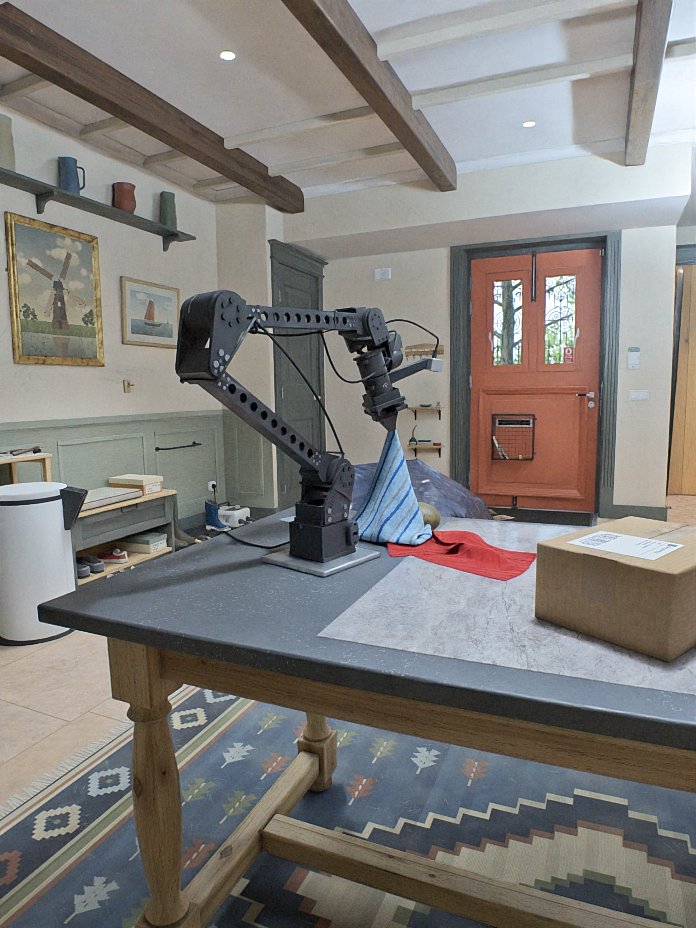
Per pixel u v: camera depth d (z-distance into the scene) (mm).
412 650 723
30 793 1583
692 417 5813
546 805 1513
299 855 1243
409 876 1147
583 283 4997
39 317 3376
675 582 655
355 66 2647
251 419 951
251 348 4921
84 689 2175
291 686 844
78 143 3581
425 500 2651
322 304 5684
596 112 3482
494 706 622
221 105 3358
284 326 986
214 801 1553
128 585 987
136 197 4065
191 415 4705
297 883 1279
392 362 1235
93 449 3811
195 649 778
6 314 3196
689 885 1234
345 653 719
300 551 1104
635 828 1415
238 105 3364
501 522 1418
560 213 4221
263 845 1280
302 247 5162
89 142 3651
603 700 594
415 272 5365
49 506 2581
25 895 1236
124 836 1422
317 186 4743
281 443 1011
